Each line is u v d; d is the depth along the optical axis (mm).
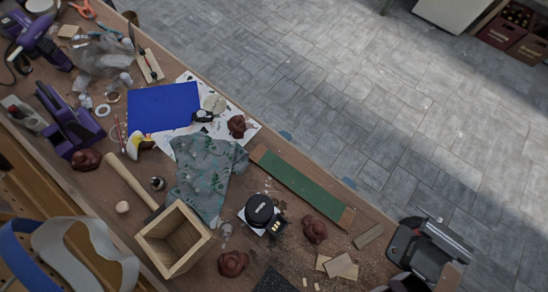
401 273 733
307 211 831
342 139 1977
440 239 703
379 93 2206
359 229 819
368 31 2542
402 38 2535
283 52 2330
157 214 770
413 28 2614
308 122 2021
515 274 1638
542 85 2400
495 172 1953
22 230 322
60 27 1095
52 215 546
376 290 693
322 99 2130
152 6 2462
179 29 2356
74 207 681
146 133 906
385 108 2140
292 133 1966
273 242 782
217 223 794
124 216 782
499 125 2153
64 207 629
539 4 2453
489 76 2397
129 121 922
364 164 1898
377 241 807
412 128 2072
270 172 859
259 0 2621
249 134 936
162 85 1002
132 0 2477
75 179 819
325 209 819
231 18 2473
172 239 751
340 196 862
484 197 1855
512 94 2320
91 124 841
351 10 2665
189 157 873
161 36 2301
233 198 831
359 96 2174
